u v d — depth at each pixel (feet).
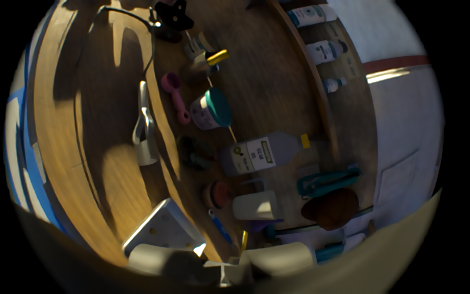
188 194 0.958
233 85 1.585
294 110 1.449
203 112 1.150
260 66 1.411
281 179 1.769
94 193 0.449
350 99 1.158
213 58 1.132
